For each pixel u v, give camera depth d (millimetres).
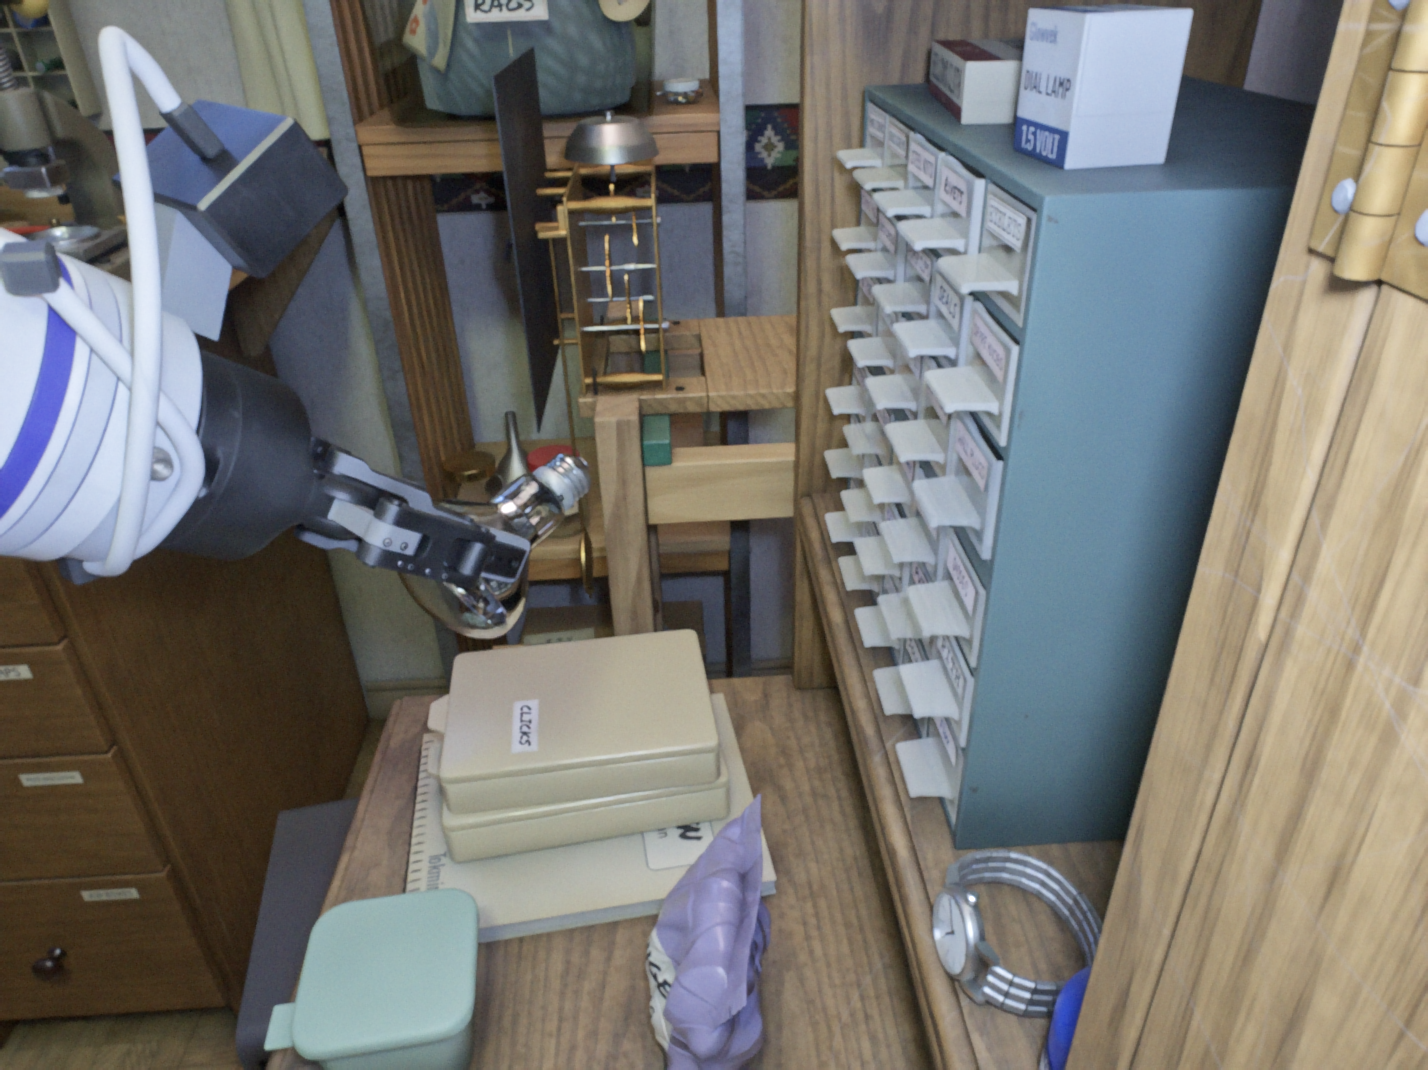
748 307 1480
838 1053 547
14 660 954
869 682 535
